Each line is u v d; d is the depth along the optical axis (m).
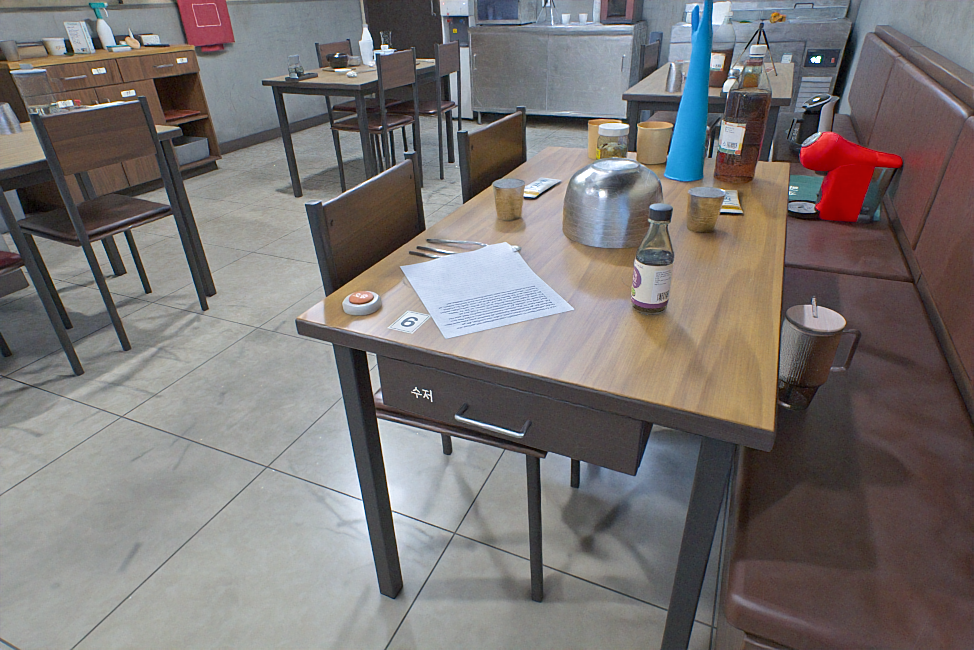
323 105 5.901
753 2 4.730
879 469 0.966
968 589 0.779
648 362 0.780
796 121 2.580
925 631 0.731
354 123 3.563
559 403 0.774
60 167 1.871
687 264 1.045
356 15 6.118
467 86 5.653
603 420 0.756
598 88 5.062
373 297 0.948
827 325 1.002
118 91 3.648
